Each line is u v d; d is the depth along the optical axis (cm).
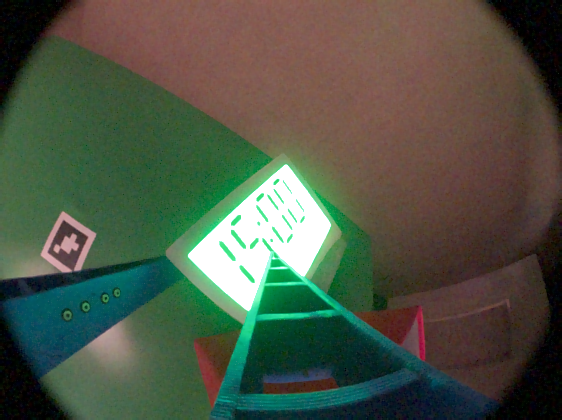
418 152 55.3
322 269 11.6
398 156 60.2
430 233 91.8
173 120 36.8
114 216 22.2
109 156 24.0
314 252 11.9
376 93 44.4
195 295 26.7
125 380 12.0
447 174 56.9
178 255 6.6
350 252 61.6
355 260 61.9
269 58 43.3
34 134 10.5
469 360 85.3
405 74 35.6
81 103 19.9
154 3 23.1
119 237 21.8
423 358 15.4
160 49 40.0
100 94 23.9
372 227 101.6
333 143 64.8
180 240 6.9
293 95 52.9
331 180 80.4
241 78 50.4
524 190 36.1
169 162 32.8
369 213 92.1
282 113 59.4
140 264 5.7
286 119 61.1
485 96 25.1
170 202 30.3
